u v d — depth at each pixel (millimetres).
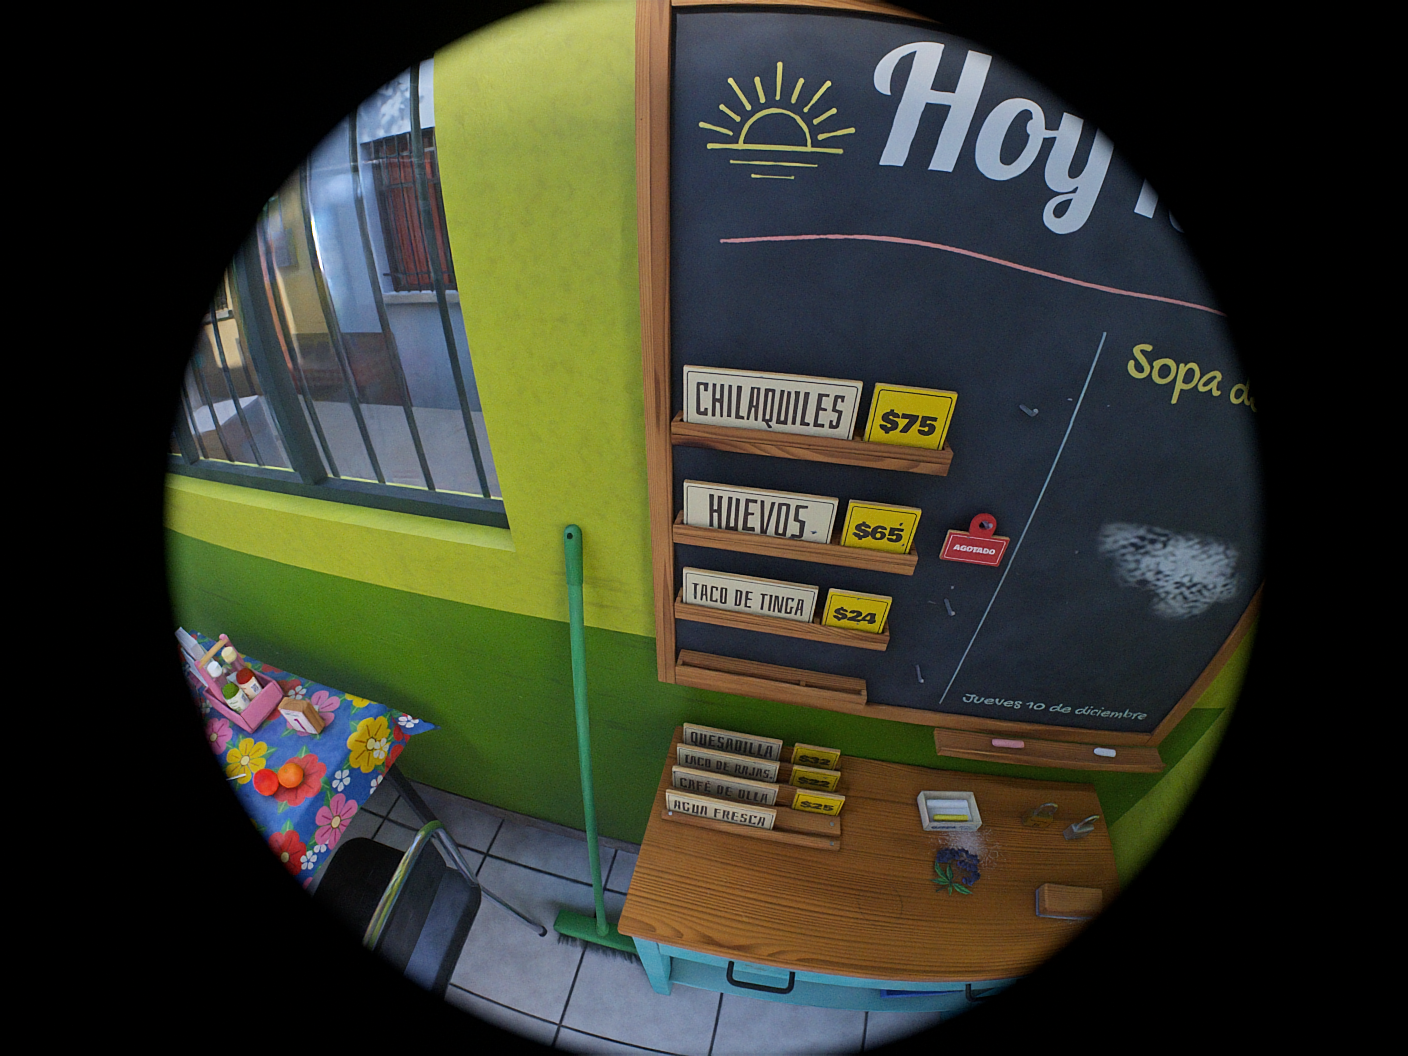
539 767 1213
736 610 680
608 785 1191
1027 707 730
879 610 632
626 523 703
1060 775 857
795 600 649
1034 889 694
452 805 1513
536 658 934
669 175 425
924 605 653
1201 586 551
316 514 847
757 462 580
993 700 734
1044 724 745
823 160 399
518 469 685
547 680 970
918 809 826
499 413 638
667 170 419
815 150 395
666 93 381
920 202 402
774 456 571
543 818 1424
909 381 494
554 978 1122
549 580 802
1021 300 429
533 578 807
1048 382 465
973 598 632
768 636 743
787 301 474
